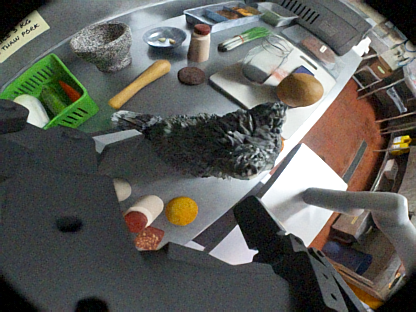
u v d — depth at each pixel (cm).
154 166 30.1
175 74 33.0
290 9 38.9
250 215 8.1
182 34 32.3
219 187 31.6
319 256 5.0
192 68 31.6
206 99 33.4
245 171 11.5
